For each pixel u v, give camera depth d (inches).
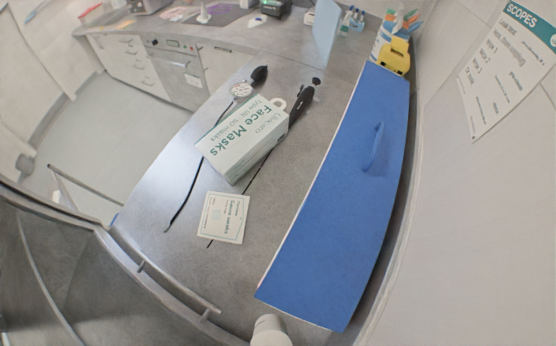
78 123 61.83
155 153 56.95
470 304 3.86
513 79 4.37
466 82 9.39
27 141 46.69
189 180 16.89
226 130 15.31
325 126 20.23
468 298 4.15
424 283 7.35
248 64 24.28
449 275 5.99
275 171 17.72
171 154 17.91
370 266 11.03
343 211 12.59
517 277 2.36
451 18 12.45
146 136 59.61
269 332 9.01
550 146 2.16
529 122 3.46
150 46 37.95
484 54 6.99
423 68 19.84
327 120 20.61
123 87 71.22
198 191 16.51
